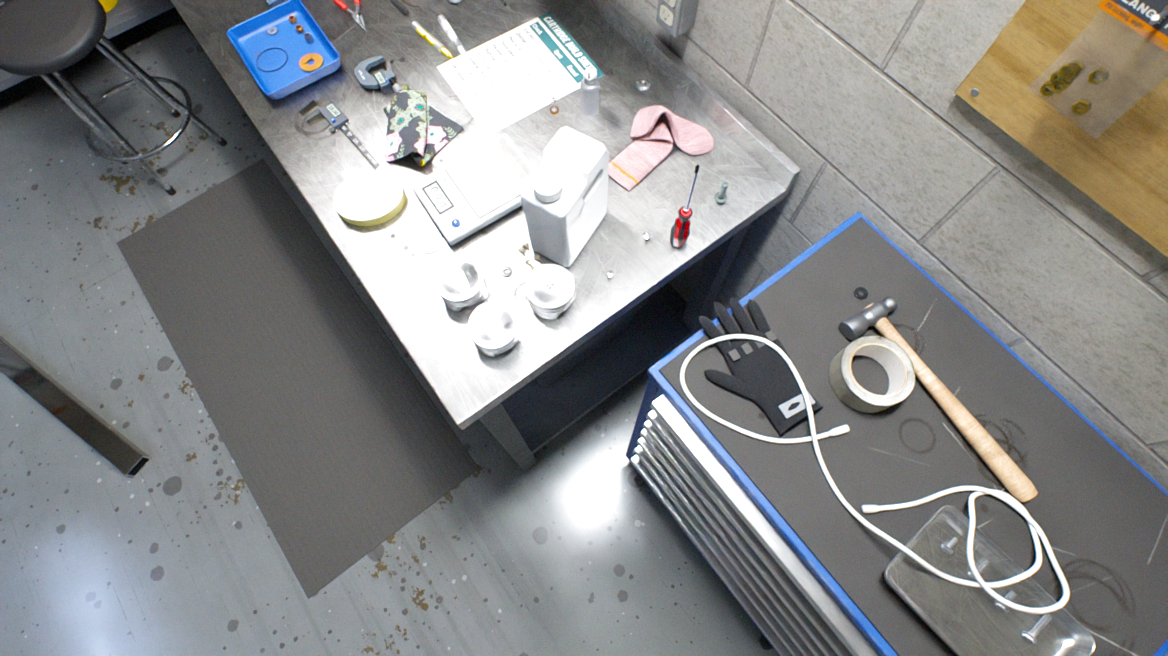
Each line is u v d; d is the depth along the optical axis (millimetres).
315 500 1802
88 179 2279
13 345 2027
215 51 1271
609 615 1667
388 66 1242
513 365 988
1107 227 691
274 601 1703
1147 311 710
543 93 1202
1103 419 851
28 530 1796
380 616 1681
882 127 872
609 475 1810
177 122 2372
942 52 732
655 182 1116
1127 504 806
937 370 883
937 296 927
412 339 1010
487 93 1206
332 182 1135
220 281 2092
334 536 1762
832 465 835
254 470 1840
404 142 1131
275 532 1771
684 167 1126
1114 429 845
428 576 1717
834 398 871
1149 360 743
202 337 2013
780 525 812
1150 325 716
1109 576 773
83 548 1772
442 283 993
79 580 1739
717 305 913
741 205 1092
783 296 934
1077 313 787
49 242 2177
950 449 839
